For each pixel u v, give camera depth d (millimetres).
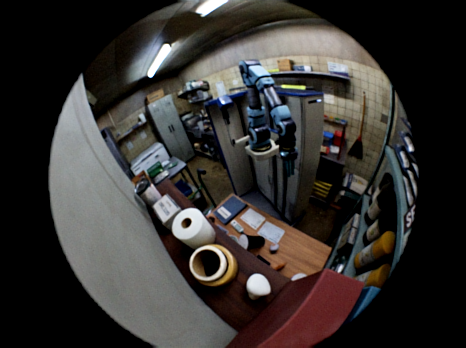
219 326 125
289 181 1018
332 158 1035
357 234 414
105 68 429
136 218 290
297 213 1248
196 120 2721
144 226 307
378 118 612
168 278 188
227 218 867
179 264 278
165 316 78
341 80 729
